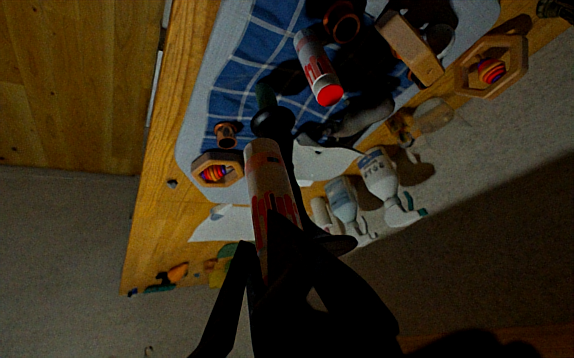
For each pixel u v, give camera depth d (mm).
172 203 654
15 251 1329
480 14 335
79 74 1134
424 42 255
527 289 451
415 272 618
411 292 622
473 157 536
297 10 278
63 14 936
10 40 969
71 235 1485
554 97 443
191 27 299
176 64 335
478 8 327
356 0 283
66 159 1561
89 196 1641
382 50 348
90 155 1576
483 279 504
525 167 466
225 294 127
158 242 866
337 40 285
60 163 1580
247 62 319
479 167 525
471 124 544
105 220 1616
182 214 721
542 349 315
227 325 116
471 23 344
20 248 1345
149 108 439
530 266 450
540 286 438
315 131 473
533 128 462
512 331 430
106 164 1678
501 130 500
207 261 1191
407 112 538
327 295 107
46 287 1317
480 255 511
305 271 83
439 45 316
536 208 450
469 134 546
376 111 376
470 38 365
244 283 136
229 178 511
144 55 1123
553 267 427
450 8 318
